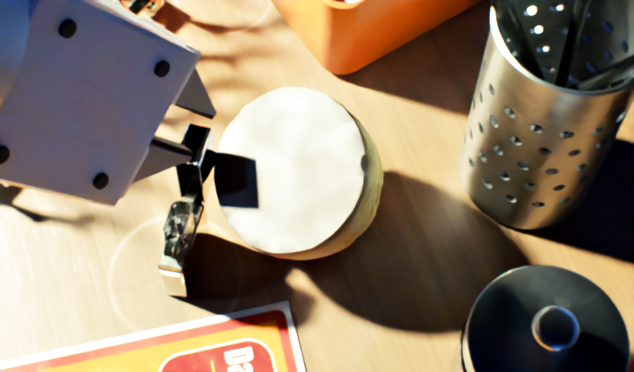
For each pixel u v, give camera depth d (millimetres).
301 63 616
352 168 506
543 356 469
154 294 553
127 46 368
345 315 548
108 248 565
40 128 356
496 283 485
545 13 515
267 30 626
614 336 473
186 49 393
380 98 605
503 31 511
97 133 378
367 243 565
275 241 515
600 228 569
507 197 544
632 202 576
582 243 565
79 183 383
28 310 549
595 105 459
